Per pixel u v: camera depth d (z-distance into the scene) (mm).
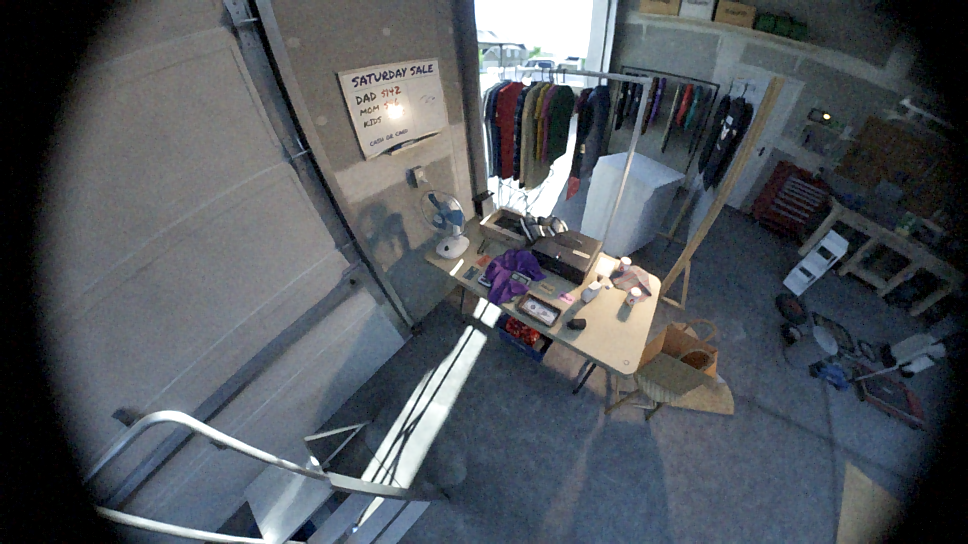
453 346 1680
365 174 1006
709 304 1808
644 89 983
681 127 2906
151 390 400
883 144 1161
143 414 371
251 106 486
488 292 1103
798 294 1681
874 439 680
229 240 579
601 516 889
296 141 652
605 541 796
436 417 1321
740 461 934
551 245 1174
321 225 870
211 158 451
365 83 792
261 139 556
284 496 454
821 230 1877
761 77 1844
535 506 958
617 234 2105
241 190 562
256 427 817
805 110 1681
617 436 1189
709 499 837
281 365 890
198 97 355
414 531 855
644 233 2094
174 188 388
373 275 1254
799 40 1235
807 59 1366
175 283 452
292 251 801
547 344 1667
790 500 683
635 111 2843
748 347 1466
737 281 1971
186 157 390
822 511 563
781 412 1064
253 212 623
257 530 563
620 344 892
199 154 418
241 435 745
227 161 494
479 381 1493
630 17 2335
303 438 607
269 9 401
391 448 1170
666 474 989
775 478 799
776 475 809
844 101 1303
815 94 1505
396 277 1454
